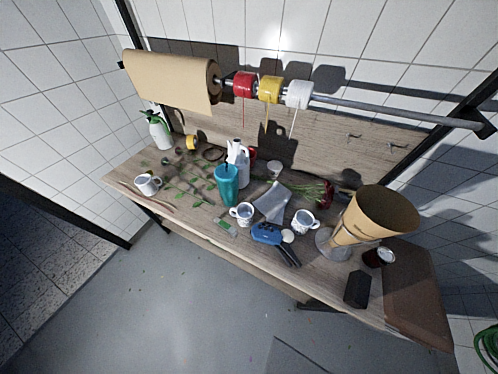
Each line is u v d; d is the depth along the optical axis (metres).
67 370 1.019
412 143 0.592
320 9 0.491
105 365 1.033
